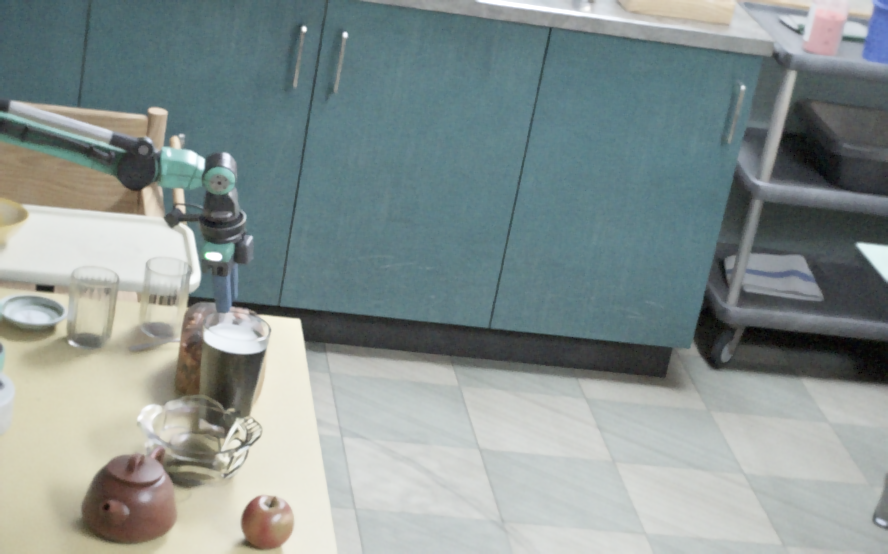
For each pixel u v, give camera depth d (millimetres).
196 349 2574
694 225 4544
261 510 2259
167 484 2253
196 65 4225
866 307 5018
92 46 4176
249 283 4450
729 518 4165
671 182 4492
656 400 4651
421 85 4314
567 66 4342
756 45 4362
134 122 3316
